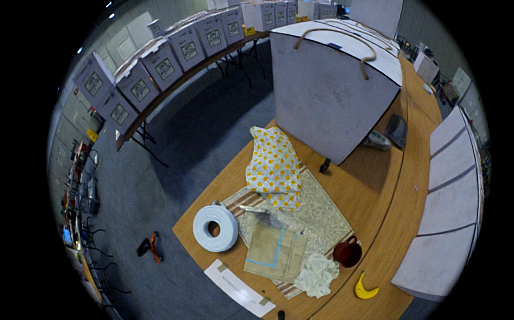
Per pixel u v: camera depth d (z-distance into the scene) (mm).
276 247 433
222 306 792
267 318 308
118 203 1245
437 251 145
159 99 878
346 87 266
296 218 474
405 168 503
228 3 1169
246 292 367
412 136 574
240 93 1796
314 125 458
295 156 551
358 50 209
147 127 1769
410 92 765
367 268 356
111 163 1581
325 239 432
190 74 978
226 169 571
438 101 1827
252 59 2220
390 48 250
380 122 623
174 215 1187
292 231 449
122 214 1176
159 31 1397
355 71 217
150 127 1754
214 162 1396
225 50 1091
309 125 477
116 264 796
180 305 737
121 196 1291
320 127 444
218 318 713
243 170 565
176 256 1007
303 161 562
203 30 804
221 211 446
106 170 1533
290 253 420
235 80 1948
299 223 465
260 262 413
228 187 540
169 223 1151
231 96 1787
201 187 1296
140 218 1165
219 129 1563
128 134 766
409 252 315
